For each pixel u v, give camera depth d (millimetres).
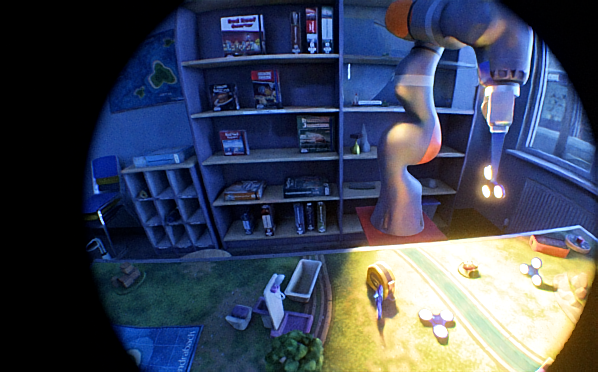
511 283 554
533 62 1597
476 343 416
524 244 702
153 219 1890
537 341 401
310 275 581
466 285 557
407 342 428
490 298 515
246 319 441
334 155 1821
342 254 669
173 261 625
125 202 1904
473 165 2371
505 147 2077
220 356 394
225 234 2079
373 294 538
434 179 2161
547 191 1612
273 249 2102
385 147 818
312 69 1773
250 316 462
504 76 378
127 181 1625
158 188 1776
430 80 720
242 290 544
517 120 1893
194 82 1544
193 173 1679
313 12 1326
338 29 1413
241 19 1394
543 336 408
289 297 504
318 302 517
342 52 1448
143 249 2041
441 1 476
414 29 586
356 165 2204
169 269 596
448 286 556
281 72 1755
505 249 682
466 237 2271
